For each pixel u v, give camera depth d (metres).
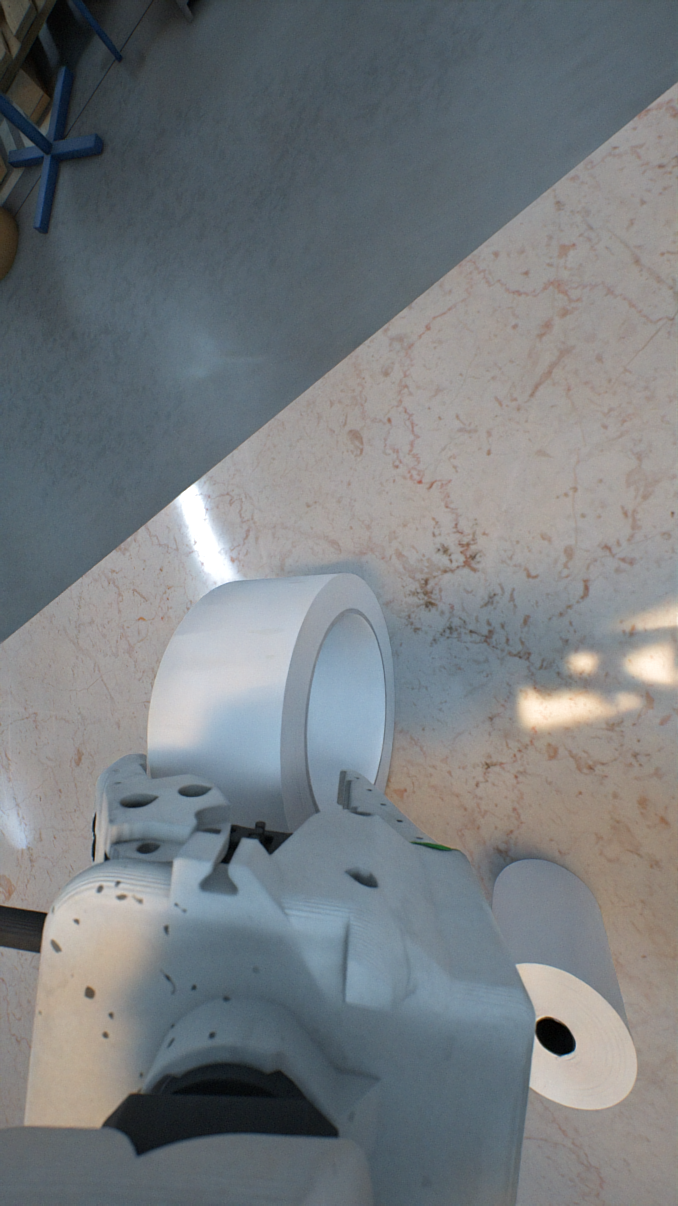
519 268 0.179
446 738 0.195
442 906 0.066
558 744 0.176
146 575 0.276
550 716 0.177
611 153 0.164
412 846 0.080
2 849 0.354
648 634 0.162
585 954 0.134
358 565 0.213
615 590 0.166
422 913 0.061
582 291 0.169
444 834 0.197
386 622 0.207
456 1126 0.051
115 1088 0.054
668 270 0.157
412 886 0.066
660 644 0.161
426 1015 0.051
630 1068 0.119
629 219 0.162
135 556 0.280
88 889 0.054
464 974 0.054
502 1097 0.050
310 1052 0.050
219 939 0.053
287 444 0.229
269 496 0.234
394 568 0.205
